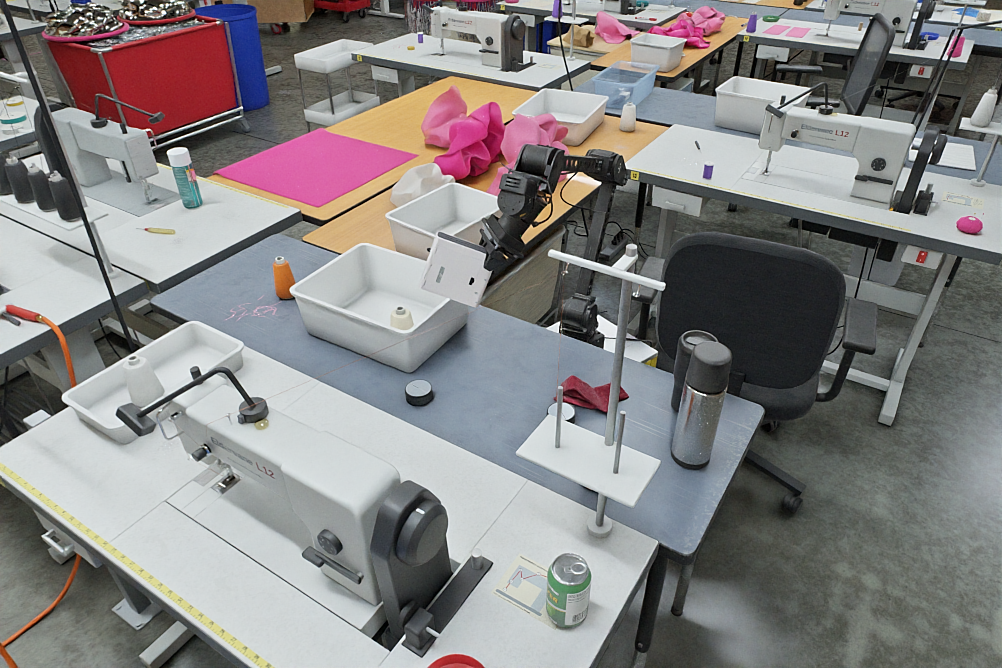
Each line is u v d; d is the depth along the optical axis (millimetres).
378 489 994
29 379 2747
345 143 2752
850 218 2166
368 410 1465
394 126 2917
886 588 1972
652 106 3105
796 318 1618
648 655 1817
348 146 2725
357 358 1642
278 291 1831
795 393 1943
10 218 2209
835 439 2451
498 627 1066
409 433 1409
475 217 2156
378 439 1396
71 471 1331
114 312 2532
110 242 2070
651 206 3963
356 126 2920
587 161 1552
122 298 1852
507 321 1761
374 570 1051
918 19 3725
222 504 1264
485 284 1413
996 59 6389
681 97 3206
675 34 3838
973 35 4111
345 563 1066
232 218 2192
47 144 2371
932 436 2460
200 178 2445
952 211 2201
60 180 1677
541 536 1202
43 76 6134
